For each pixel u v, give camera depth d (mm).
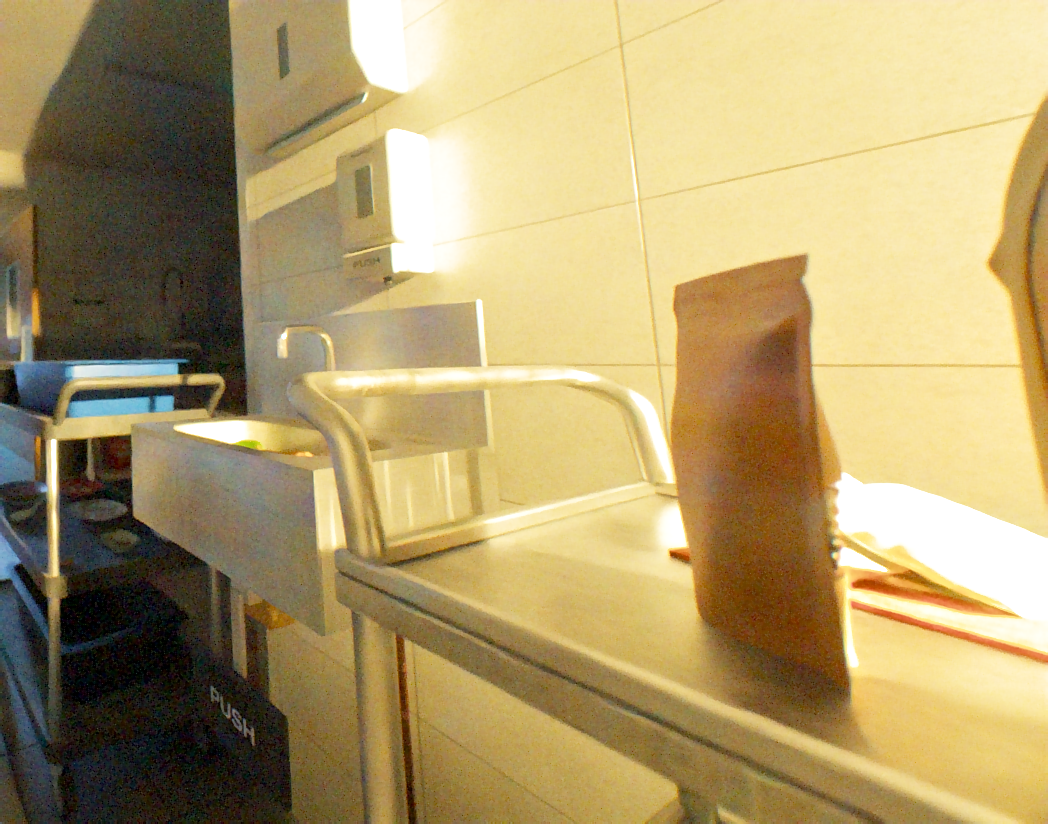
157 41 2490
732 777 169
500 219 663
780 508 223
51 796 1036
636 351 539
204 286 4414
